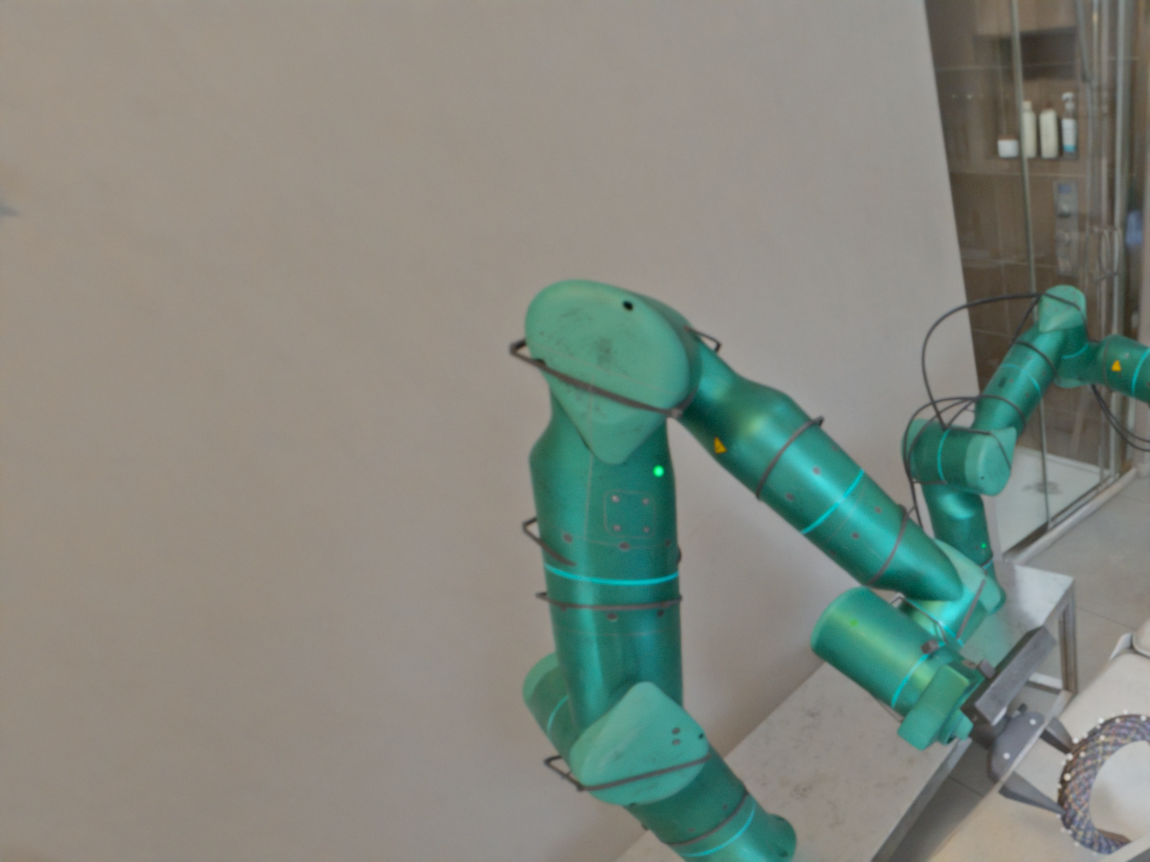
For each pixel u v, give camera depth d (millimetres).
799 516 605
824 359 1349
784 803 1005
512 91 820
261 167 688
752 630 1470
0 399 618
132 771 779
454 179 808
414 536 911
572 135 884
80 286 629
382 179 760
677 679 615
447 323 854
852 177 1243
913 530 672
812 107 1131
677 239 1038
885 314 1433
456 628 996
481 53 786
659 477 512
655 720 593
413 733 1003
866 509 624
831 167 1201
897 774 1044
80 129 598
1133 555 2507
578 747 571
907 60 1243
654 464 502
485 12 775
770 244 1164
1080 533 2644
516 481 986
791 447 567
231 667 813
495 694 1078
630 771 597
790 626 1560
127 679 748
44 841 744
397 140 758
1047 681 1771
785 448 560
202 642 785
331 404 796
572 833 1295
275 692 856
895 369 1518
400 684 965
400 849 1051
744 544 1364
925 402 1642
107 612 718
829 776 1044
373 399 825
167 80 624
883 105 1238
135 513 708
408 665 964
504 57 803
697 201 1040
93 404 660
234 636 805
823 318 1310
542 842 1250
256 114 673
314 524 825
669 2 914
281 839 921
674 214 1021
